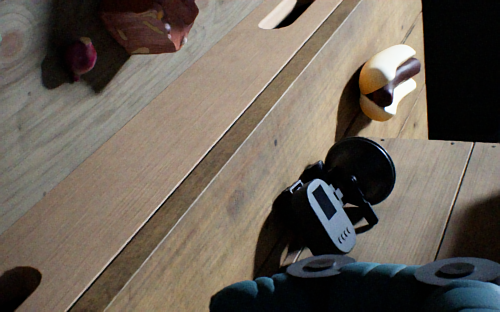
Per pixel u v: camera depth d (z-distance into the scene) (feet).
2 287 1.675
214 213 1.903
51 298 1.558
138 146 2.105
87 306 1.518
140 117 2.271
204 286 1.877
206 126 2.152
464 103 13.186
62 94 1.675
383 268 0.509
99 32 1.784
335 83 2.693
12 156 1.545
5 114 1.520
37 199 1.621
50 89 1.638
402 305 0.484
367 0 2.988
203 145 2.053
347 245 2.236
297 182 2.295
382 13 3.194
